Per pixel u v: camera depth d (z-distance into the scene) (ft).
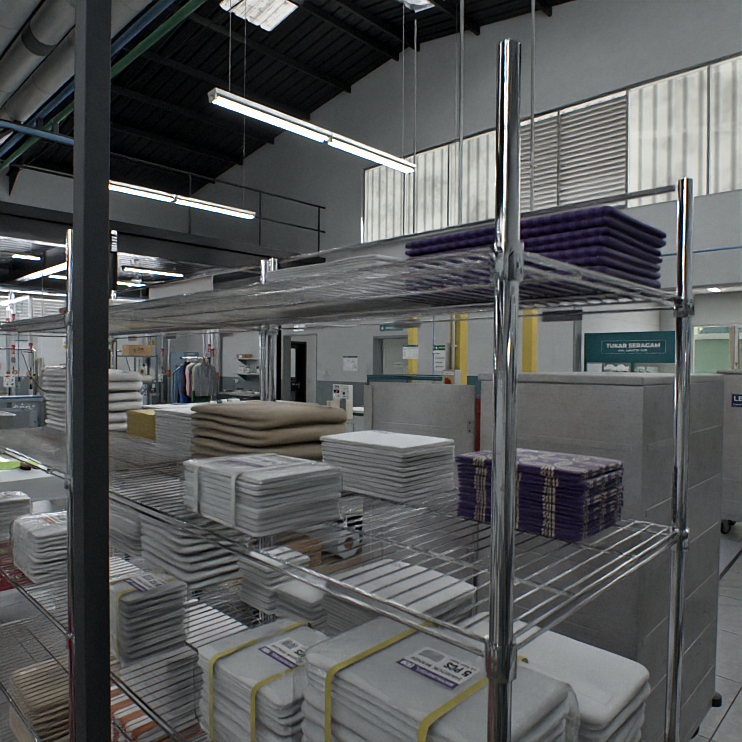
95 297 3.750
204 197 51.251
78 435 3.774
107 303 3.806
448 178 33.075
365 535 3.227
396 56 35.168
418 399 7.475
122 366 49.057
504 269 1.867
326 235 40.067
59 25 7.558
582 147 27.726
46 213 27.486
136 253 30.990
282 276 4.309
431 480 4.148
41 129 10.872
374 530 7.879
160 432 6.263
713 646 7.834
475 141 32.304
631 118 26.416
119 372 7.619
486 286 2.673
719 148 23.946
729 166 23.702
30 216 27.009
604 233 2.754
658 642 6.186
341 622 4.138
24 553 6.085
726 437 17.601
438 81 33.274
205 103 38.613
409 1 29.919
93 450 3.761
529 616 6.552
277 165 43.863
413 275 2.162
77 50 3.760
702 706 7.532
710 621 7.683
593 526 3.152
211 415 4.881
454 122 32.527
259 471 3.285
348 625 4.086
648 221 25.374
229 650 3.467
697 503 7.092
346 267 3.808
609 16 26.426
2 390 42.692
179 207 52.419
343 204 38.861
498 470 1.899
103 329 3.791
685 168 24.867
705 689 7.610
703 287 23.936
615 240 2.791
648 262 3.103
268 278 4.413
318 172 40.600
